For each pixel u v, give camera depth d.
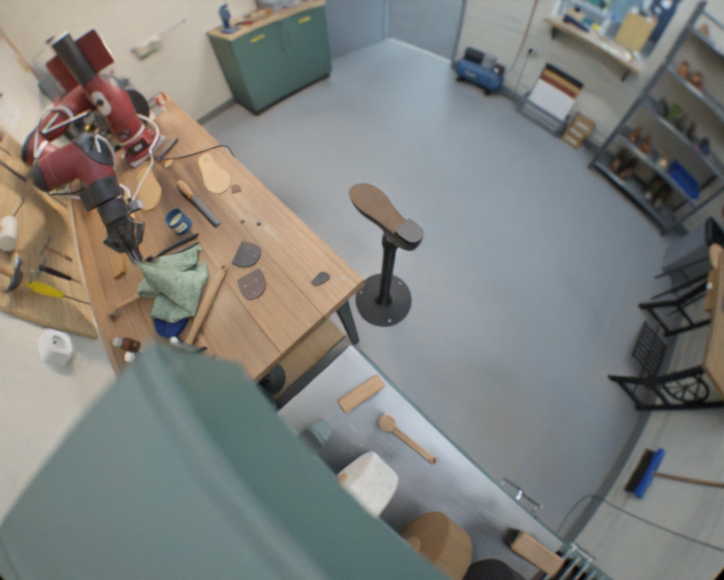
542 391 1.347
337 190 1.931
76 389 0.409
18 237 0.428
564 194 1.857
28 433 0.236
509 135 2.121
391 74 2.549
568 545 0.516
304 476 0.156
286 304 0.679
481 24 1.946
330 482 0.178
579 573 0.358
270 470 0.131
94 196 0.454
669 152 1.400
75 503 0.088
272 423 0.188
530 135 2.126
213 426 0.121
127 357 0.554
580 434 1.223
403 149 2.066
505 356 1.442
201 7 1.501
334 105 2.347
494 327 1.510
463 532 0.342
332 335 1.337
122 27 1.188
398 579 0.112
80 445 0.103
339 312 0.836
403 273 1.665
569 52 1.563
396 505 0.492
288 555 0.087
